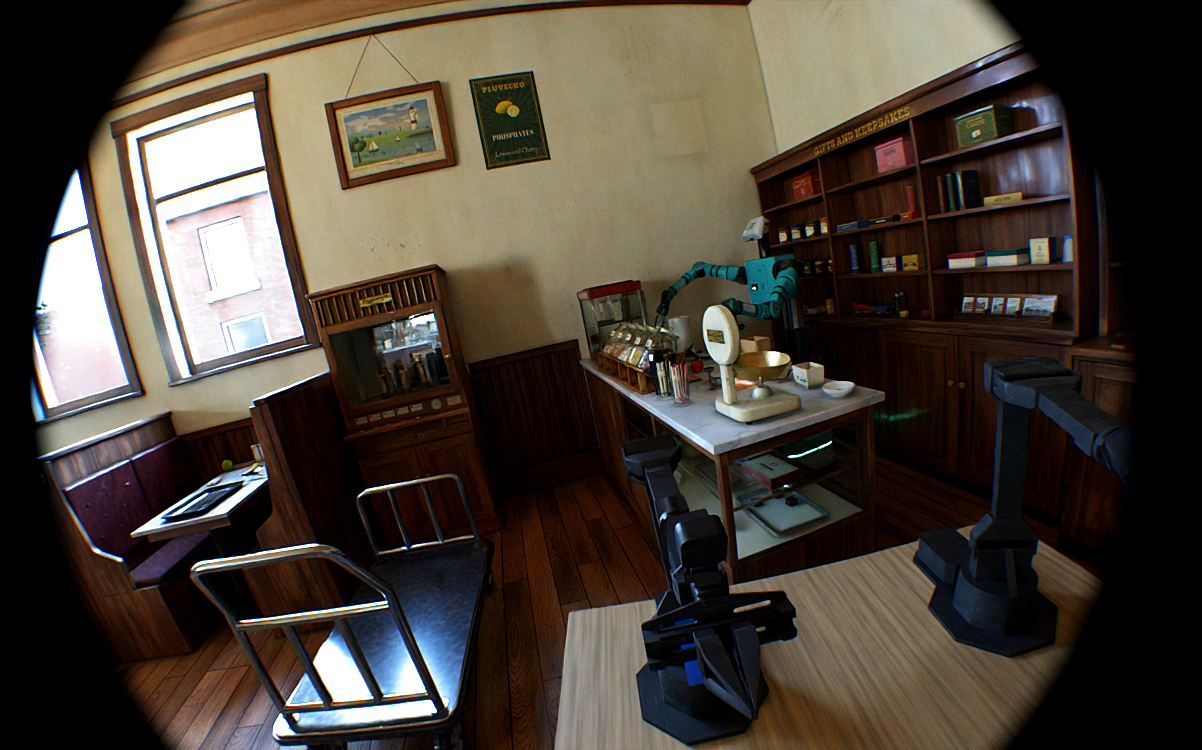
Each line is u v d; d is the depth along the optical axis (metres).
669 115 3.104
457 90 2.784
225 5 2.187
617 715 0.636
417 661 1.149
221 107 2.505
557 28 2.834
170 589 1.928
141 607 1.839
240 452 2.875
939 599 0.675
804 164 3.033
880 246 2.575
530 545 2.601
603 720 0.632
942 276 2.057
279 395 1.966
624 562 2.256
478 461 2.737
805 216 3.191
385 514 2.671
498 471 3.294
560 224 3.088
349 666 1.410
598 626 0.847
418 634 1.546
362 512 2.040
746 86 3.179
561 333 3.222
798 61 2.777
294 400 2.108
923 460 2.289
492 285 3.066
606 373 2.554
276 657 1.879
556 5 2.779
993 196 1.642
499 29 2.759
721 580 0.457
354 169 2.726
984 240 1.890
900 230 2.390
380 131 2.707
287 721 1.159
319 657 1.469
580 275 3.178
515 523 2.908
